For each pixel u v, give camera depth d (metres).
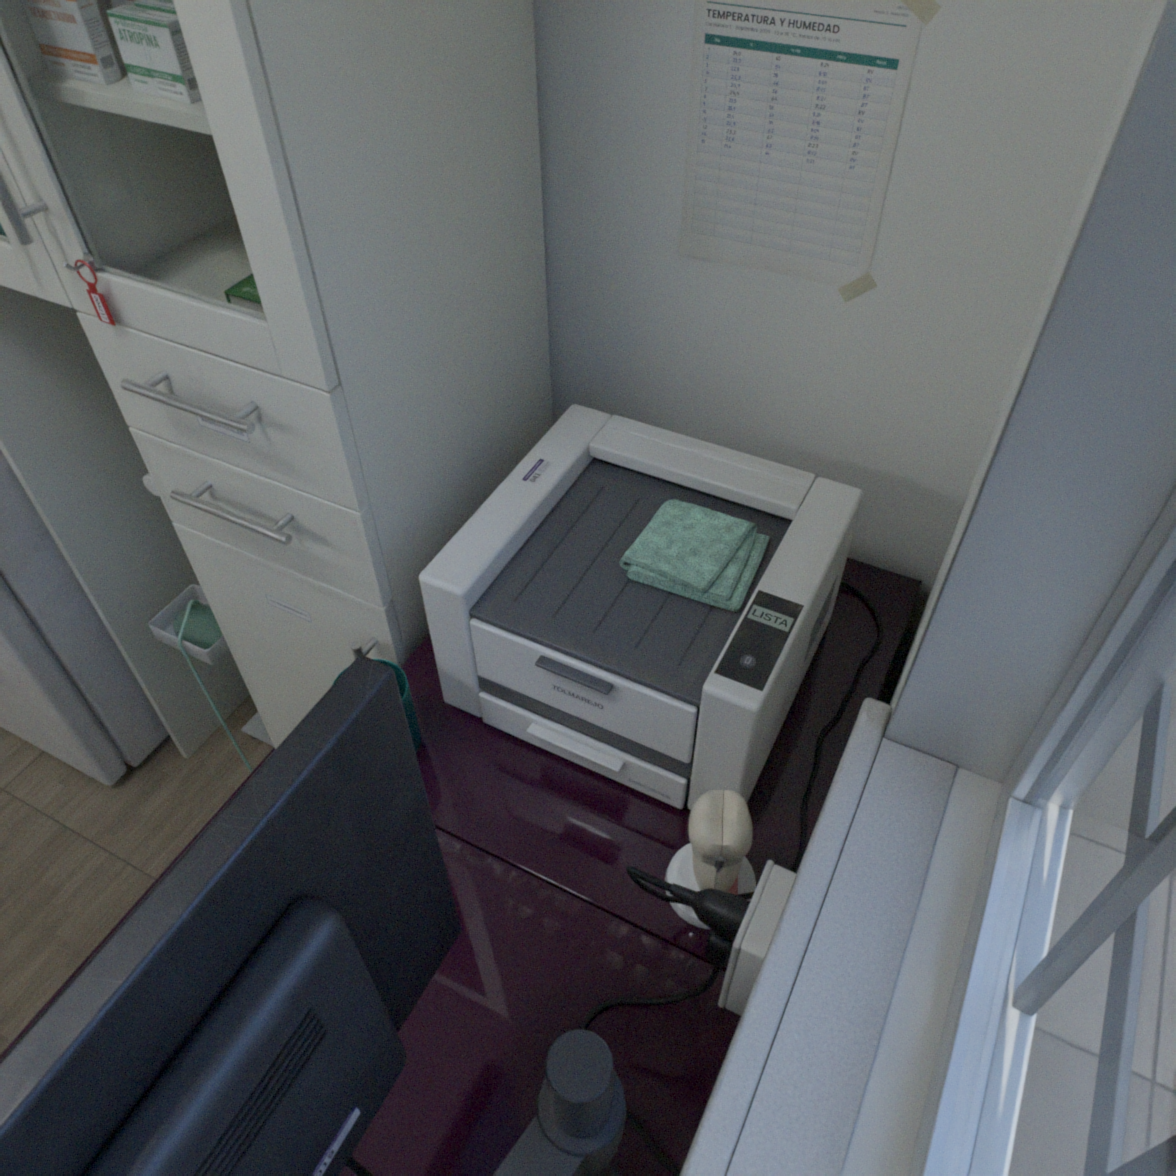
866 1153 0.449
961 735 0.577
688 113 0.958
